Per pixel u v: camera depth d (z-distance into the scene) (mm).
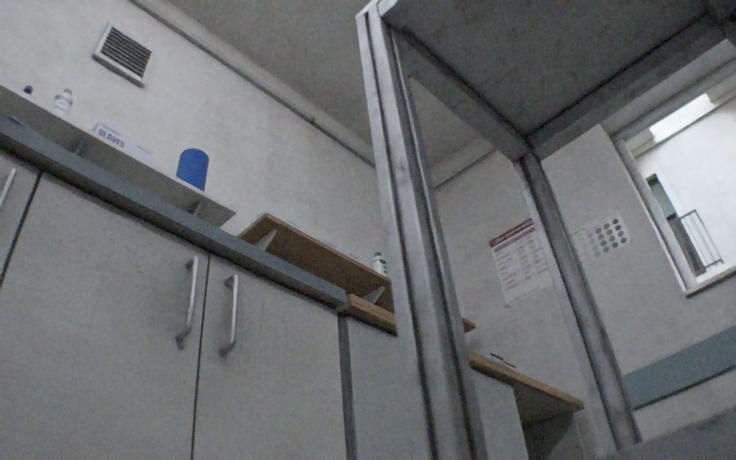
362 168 3177
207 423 905
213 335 1015
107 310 869
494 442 1564
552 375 2392
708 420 307
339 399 1182
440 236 505
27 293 771
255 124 2587
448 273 479
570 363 2356
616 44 812
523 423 2221
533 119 925
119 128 1914
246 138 2478
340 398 1186
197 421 893
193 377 933
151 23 2354
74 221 901
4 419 652
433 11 752
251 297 1141
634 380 2101
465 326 2696
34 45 1768
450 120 3306
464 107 846
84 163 939
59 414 718
